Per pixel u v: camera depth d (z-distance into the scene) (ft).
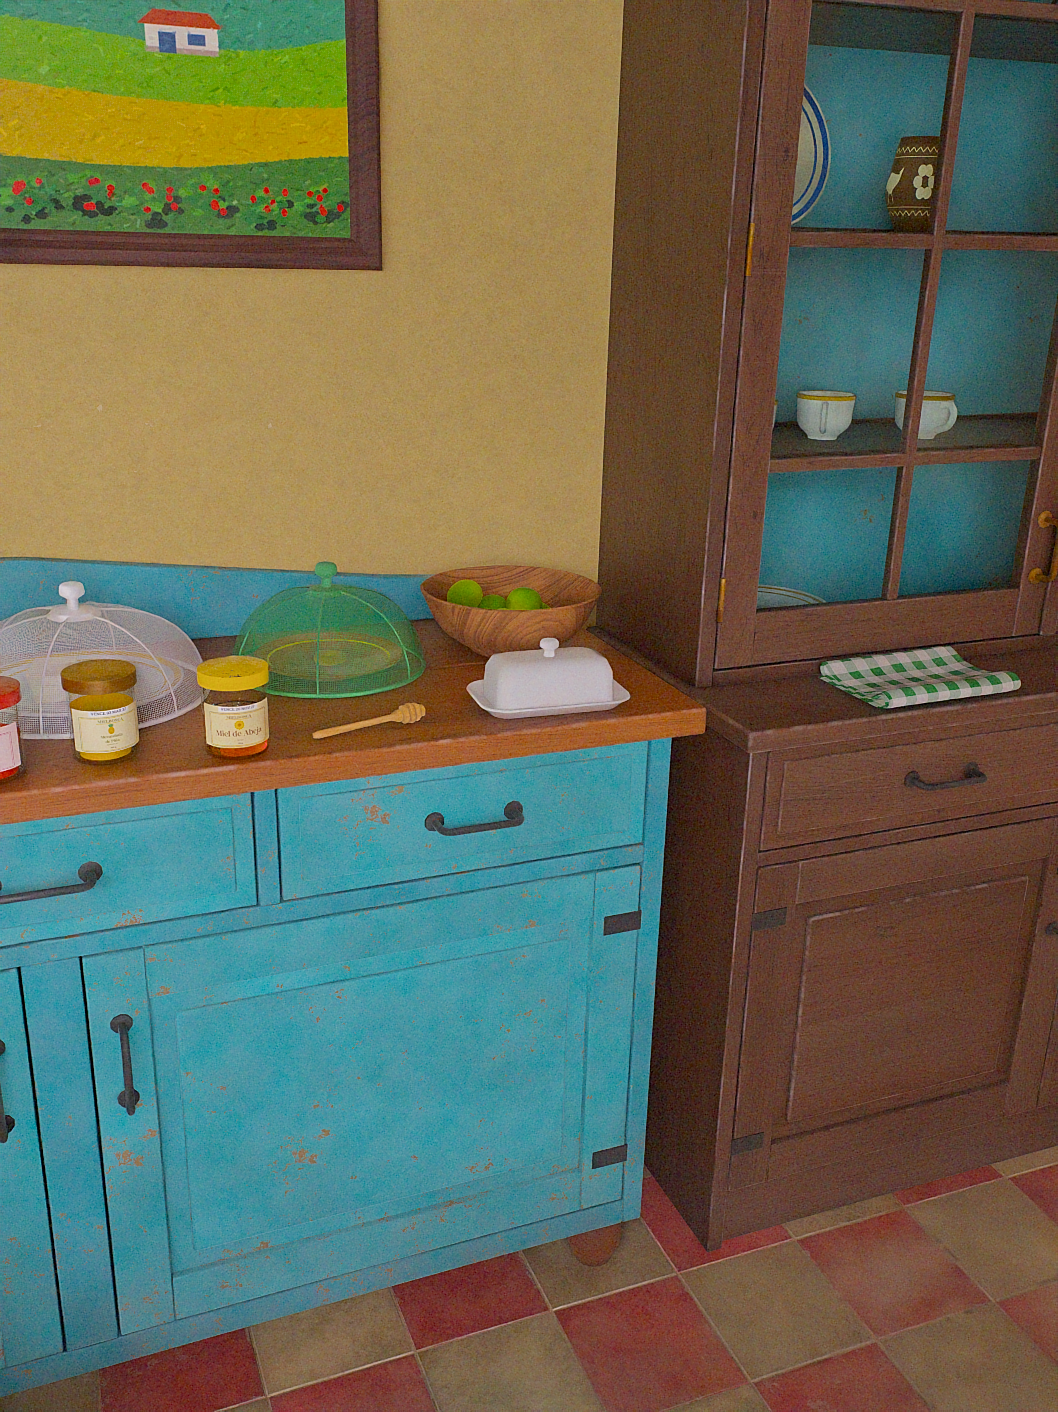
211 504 5.773
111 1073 4.800
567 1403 5.459
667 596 5.916
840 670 5.868
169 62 5.096
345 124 5.407
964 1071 6.557
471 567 6.089
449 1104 5.449
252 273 5.518
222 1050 4.955
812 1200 6.496
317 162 5.415
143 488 5.642
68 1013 4.660
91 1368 5.205
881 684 5.777
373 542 6.112
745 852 5.541
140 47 5.043
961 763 5.818
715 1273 6.159
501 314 5.979
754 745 5.277
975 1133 6.797
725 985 5.803
